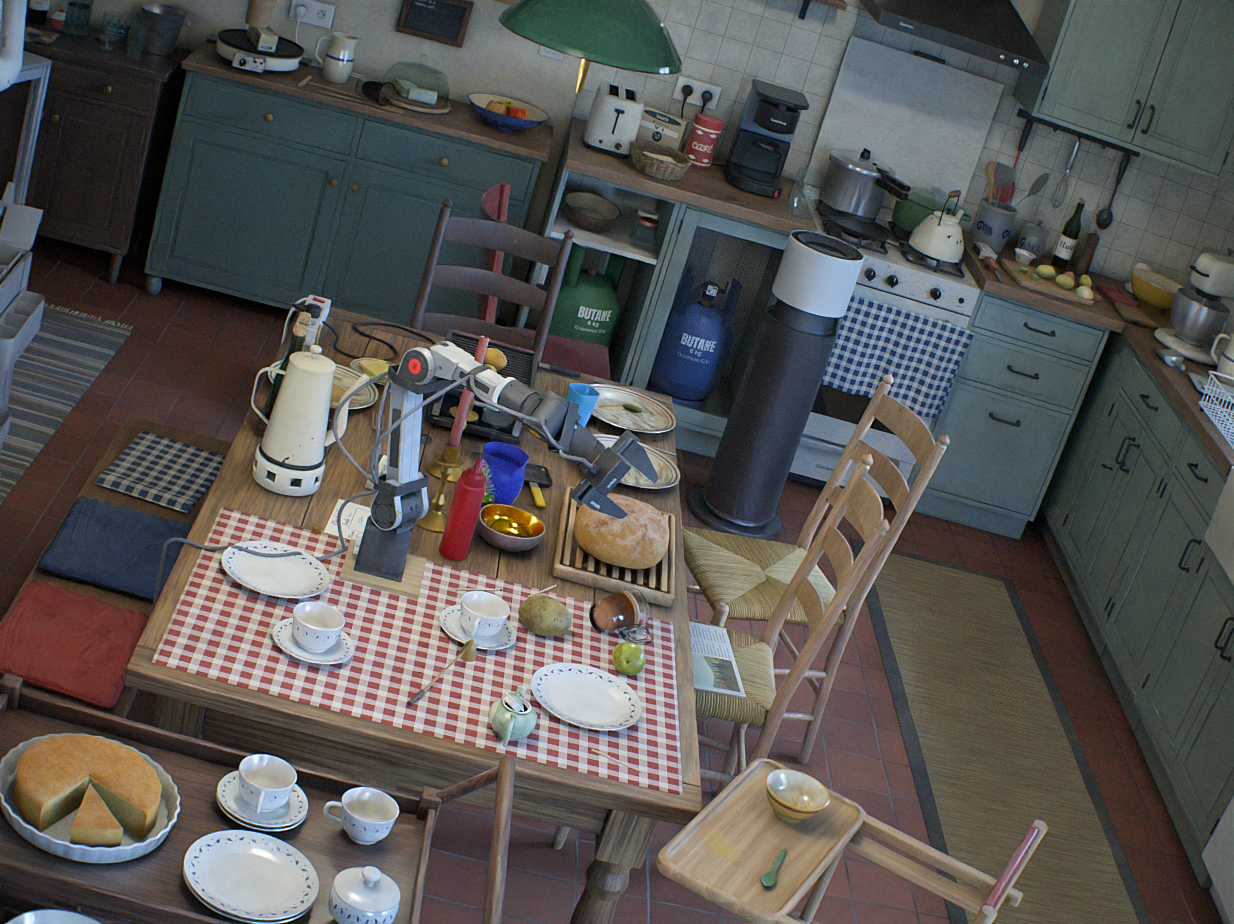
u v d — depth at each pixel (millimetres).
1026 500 6214
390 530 3177
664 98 6207
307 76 5953
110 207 5954
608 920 3029
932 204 6071
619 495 3538
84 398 5224
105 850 2368
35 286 5877
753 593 4289
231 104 5801
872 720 4830
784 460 5622
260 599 3030
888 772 4600
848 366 5902
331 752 2889
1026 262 6209
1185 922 4293
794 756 4545
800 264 5354
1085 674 5470
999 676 5279
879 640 5275
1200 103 5866
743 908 2580
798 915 2963
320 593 3109
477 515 3342
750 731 4599
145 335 5770
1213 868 4318
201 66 5728
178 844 2483
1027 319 5934
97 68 5743
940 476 6176
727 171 6057
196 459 4078
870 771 4580
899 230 6287
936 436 6116
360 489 3519
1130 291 6352
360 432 3758
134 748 2597
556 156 6304
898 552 5906
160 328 5857
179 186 5921
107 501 3724
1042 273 6019
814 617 3882
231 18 6086
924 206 6061
